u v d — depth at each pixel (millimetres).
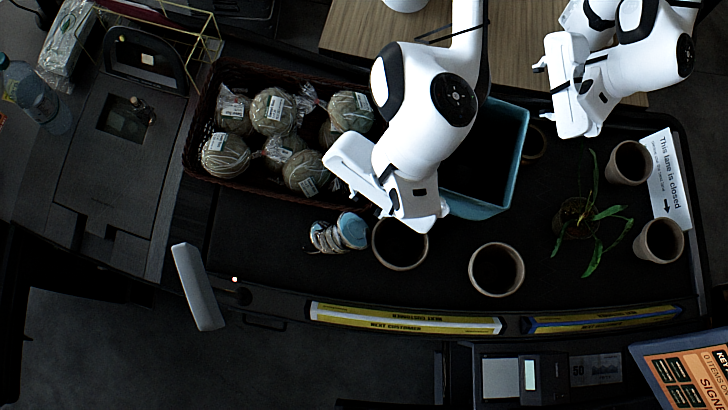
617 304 918
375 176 615
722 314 990
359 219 755
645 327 866
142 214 625
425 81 537
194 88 838
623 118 1232
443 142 529
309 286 707
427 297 785
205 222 687
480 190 908
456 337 736
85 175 596
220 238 683
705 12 2378
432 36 1222
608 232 1019
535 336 792
